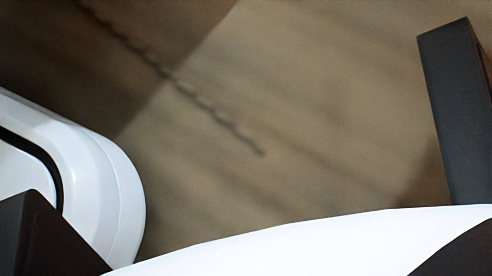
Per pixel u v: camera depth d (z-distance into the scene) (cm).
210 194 21.1
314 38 20.7
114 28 22.8
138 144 22.0
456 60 8.0
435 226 5.7
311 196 20.1
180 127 21.6
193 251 6.0
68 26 23.4
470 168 7.2
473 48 8.0
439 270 5.0
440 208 5.9
